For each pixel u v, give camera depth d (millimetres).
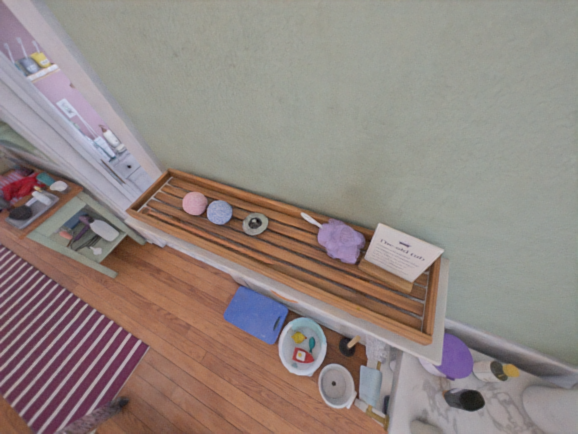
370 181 439
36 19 470
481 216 392
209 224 614
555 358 649
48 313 1903
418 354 420
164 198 690
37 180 1665
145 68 465
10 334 1834
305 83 344
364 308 429
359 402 1246
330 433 1307
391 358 1130
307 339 1566
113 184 1579
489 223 396
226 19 321
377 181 431
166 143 664
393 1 235
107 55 484
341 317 469
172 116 551
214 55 374
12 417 1514
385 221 511
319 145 424
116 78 531
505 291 519
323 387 1428
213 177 701
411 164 372
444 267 506
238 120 465
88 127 1793
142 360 1629
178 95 485
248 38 328
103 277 2053
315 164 467
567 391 590
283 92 371
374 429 1297
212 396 1465
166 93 496
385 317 416
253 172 586
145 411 1456
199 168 695
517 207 351
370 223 540
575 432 550
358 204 506
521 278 465
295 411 1379
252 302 1559
